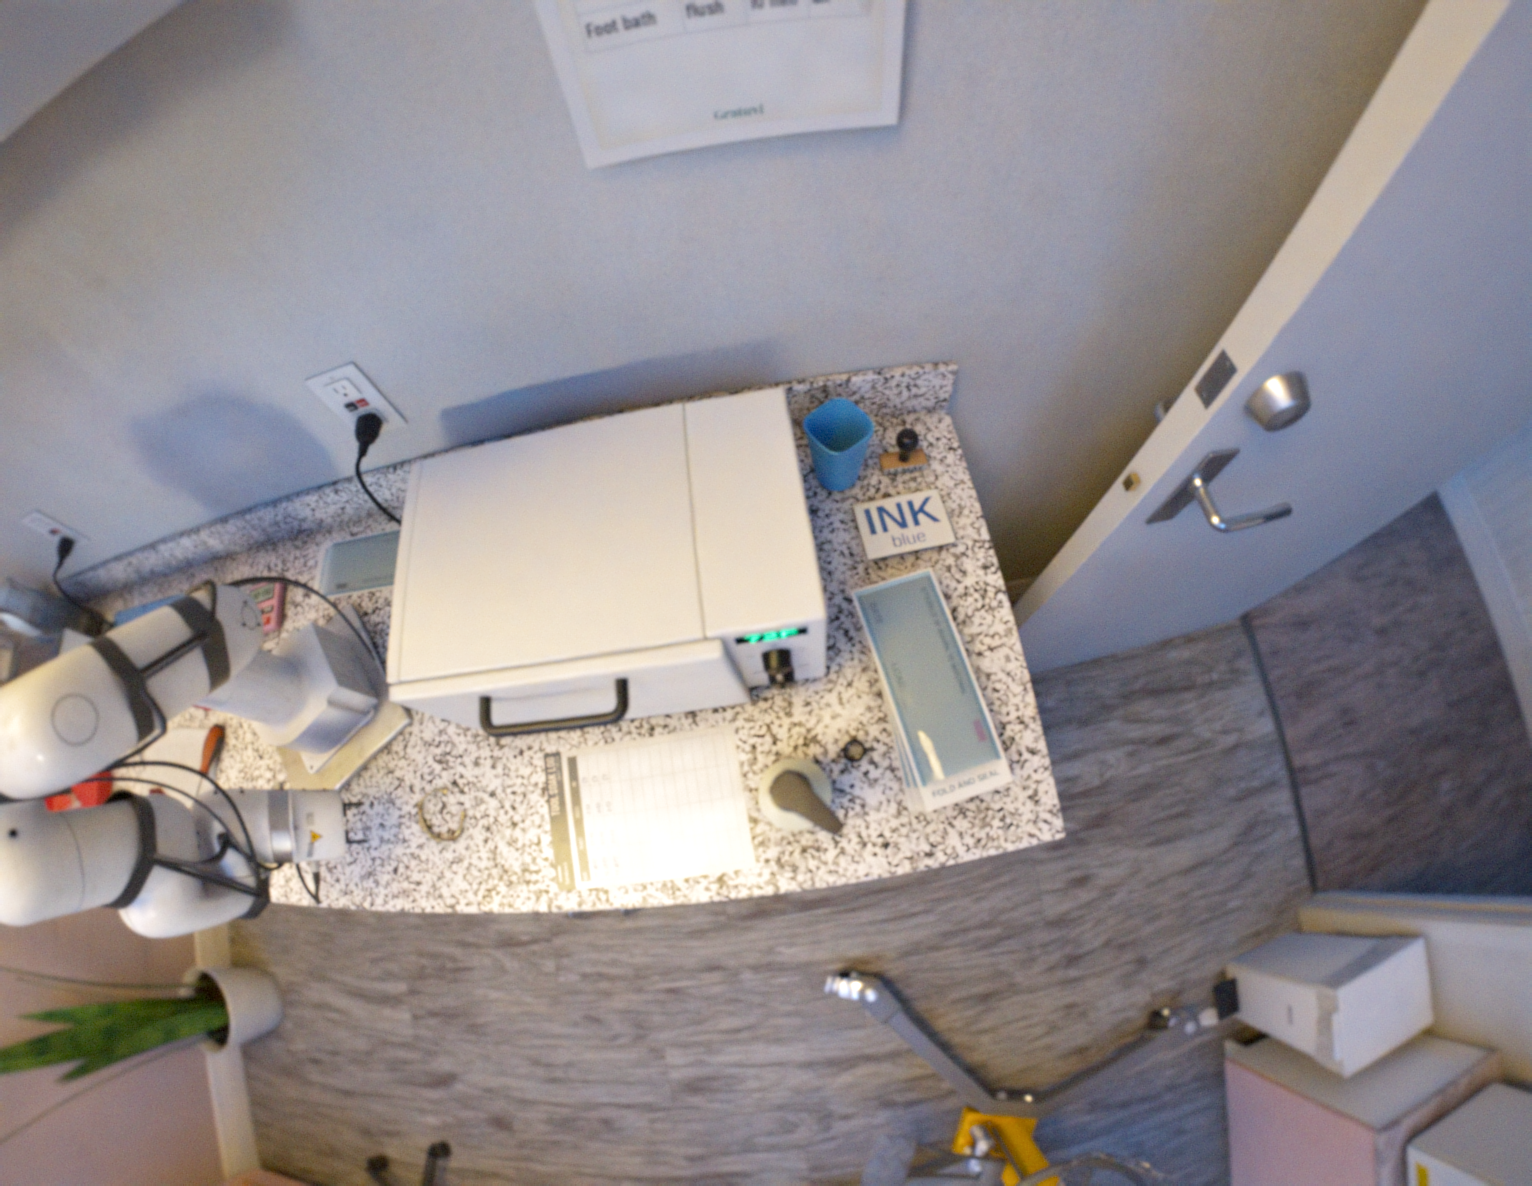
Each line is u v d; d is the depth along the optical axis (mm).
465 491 505
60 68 89
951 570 658
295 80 256
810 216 472
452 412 623
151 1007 889
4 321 289
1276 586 1191
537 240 447
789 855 561
